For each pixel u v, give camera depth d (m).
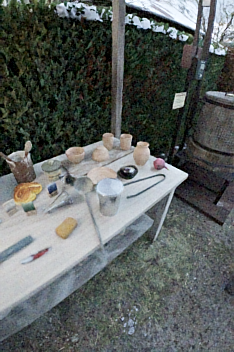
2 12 0.665
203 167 1.613
